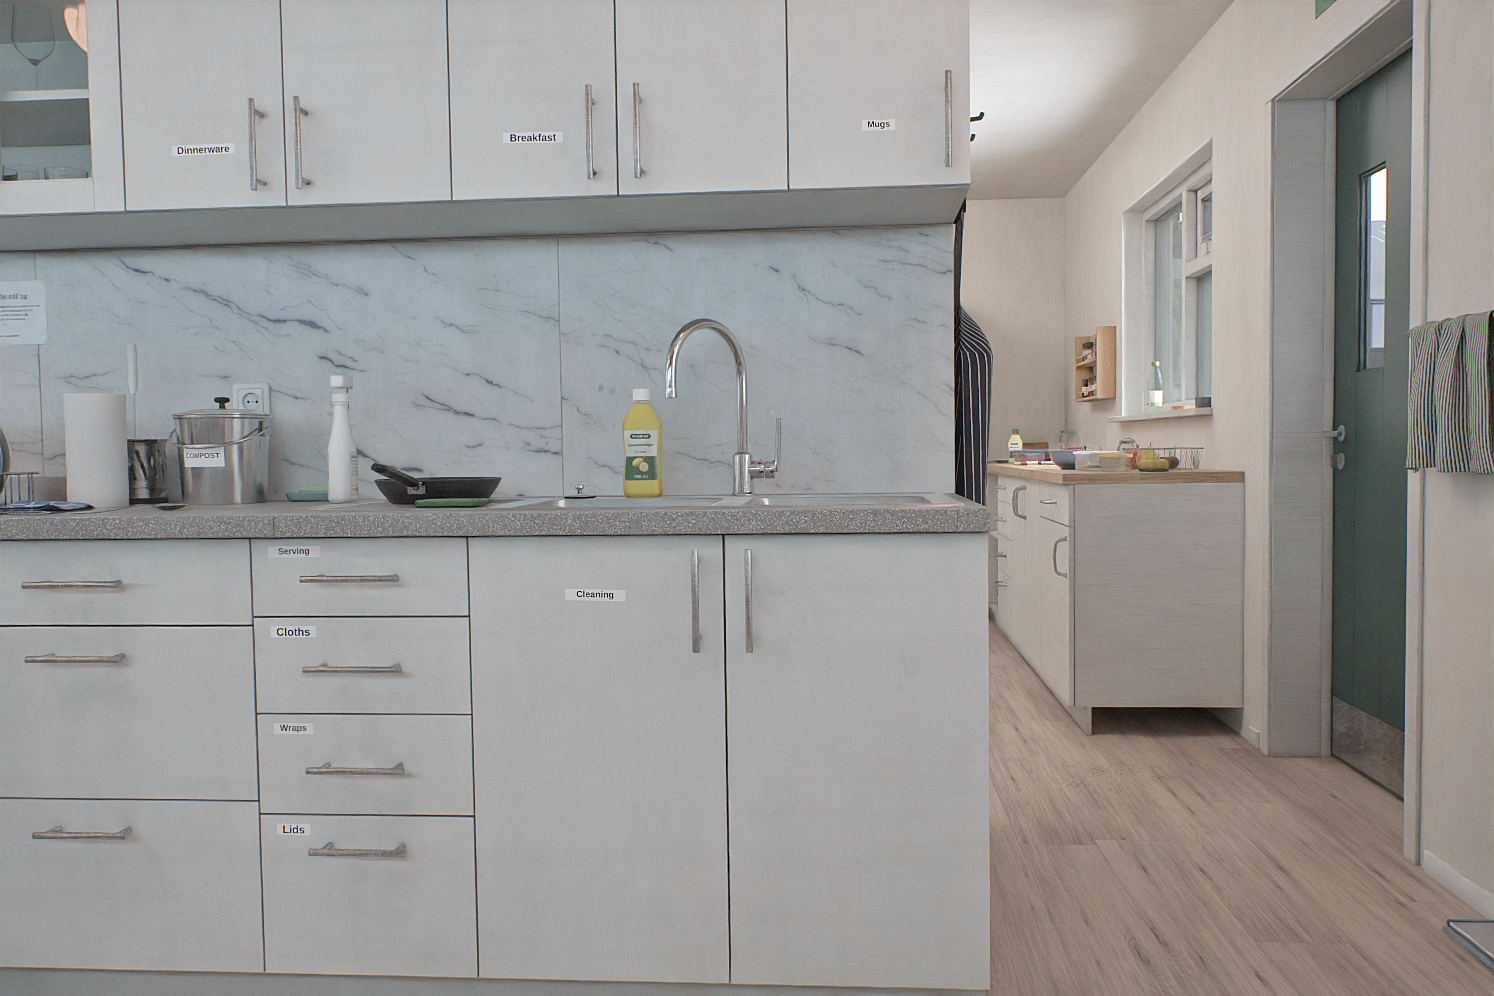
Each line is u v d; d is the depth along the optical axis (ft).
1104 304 19.748
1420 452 8.266
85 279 8.591
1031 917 8.091
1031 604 15.730
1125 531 12.958
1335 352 11.829
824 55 6.919
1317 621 12.008
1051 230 23.318
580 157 7.064
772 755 6.343
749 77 6.961
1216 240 13.732
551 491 8.384
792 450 8.231
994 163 20.388
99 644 6.624
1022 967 7.320
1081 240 21.626
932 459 8.155
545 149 7.079
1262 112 12.174
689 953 6.431
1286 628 12.037
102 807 6.668
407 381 8.431
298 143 7.058
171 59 7.240
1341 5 10.213
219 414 7.798
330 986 6.816
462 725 6.475
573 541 6.376
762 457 8.250
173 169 7.272
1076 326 22.183
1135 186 17.549
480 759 6.476
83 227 7.791
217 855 6.626
